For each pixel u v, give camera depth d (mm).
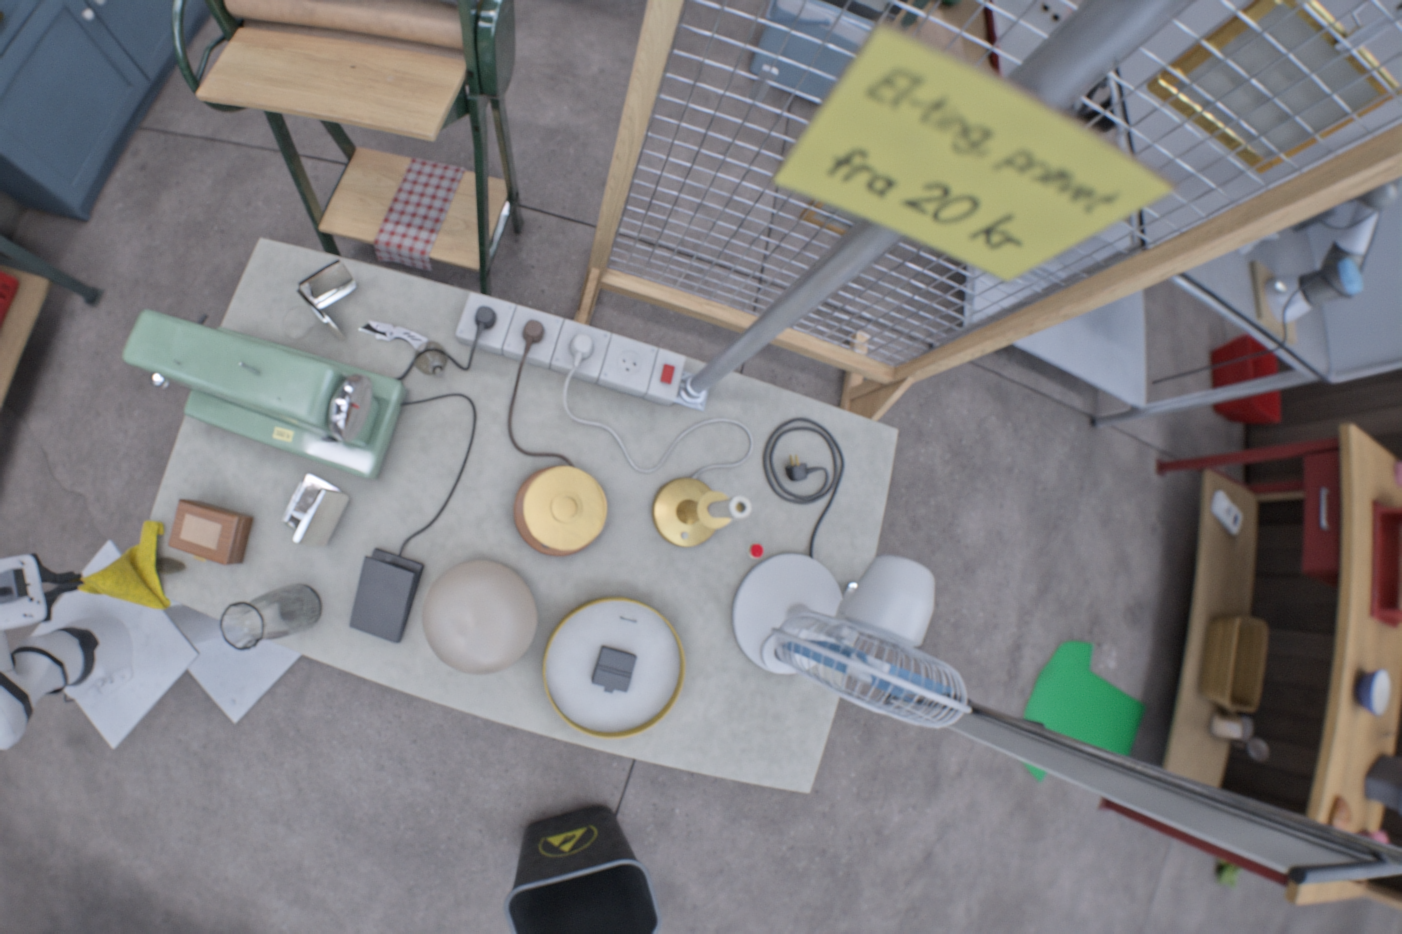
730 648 875
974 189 295
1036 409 1766
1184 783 417
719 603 888
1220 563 1482
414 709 1549
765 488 922
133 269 1758
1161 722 1565
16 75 1263
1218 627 1389
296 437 852
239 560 862
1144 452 1755
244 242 1782
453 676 857
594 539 900
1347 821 728
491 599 725
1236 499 1529
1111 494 1720
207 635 1346
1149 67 916
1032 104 222
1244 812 340
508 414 926
